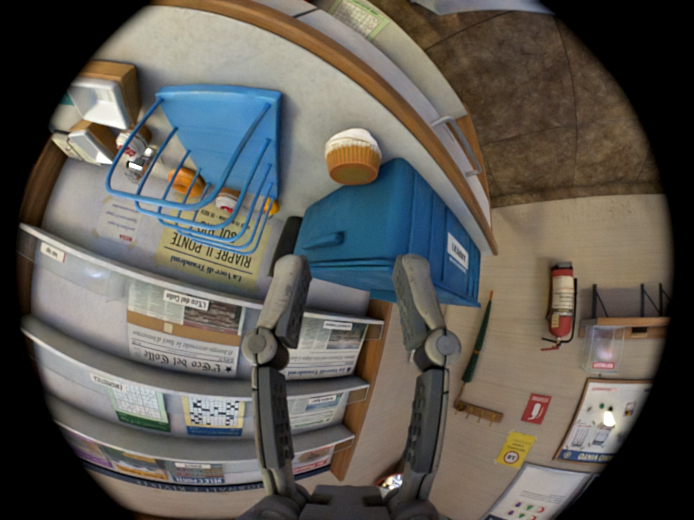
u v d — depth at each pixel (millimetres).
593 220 480
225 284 442
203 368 368
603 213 408
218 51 72
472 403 889
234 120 155
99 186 187
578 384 379
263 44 77
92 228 189
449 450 829
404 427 1034
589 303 470
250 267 486
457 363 1094
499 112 510
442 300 377
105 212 214
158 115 129
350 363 649
